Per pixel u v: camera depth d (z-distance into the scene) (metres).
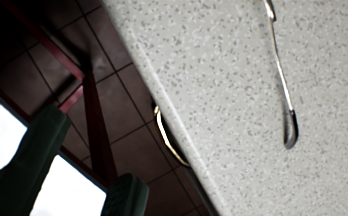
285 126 0.280
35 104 1.121
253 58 0.255
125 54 1.148
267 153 0.284
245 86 0.260
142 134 1.247
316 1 0.254
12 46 1.046
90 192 0.449
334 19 0.263
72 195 0.444
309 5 0.254
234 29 0.245
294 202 0.309
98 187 0.451
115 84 1.170
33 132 0.131
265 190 0.295
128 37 0.231
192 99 0.253
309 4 0.253
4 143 0.401
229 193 0.286
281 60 0.261
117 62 1.150
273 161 0.288
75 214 0.453
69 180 0.437
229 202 0.289
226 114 0.263
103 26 1.103
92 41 1.109
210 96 0.256
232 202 0.290
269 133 0.278
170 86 0.246
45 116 0.136
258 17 0.247
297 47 0.262
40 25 1.051
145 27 0.230
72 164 0.437
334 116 0.291
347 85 0.285
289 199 0.306
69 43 1.092
